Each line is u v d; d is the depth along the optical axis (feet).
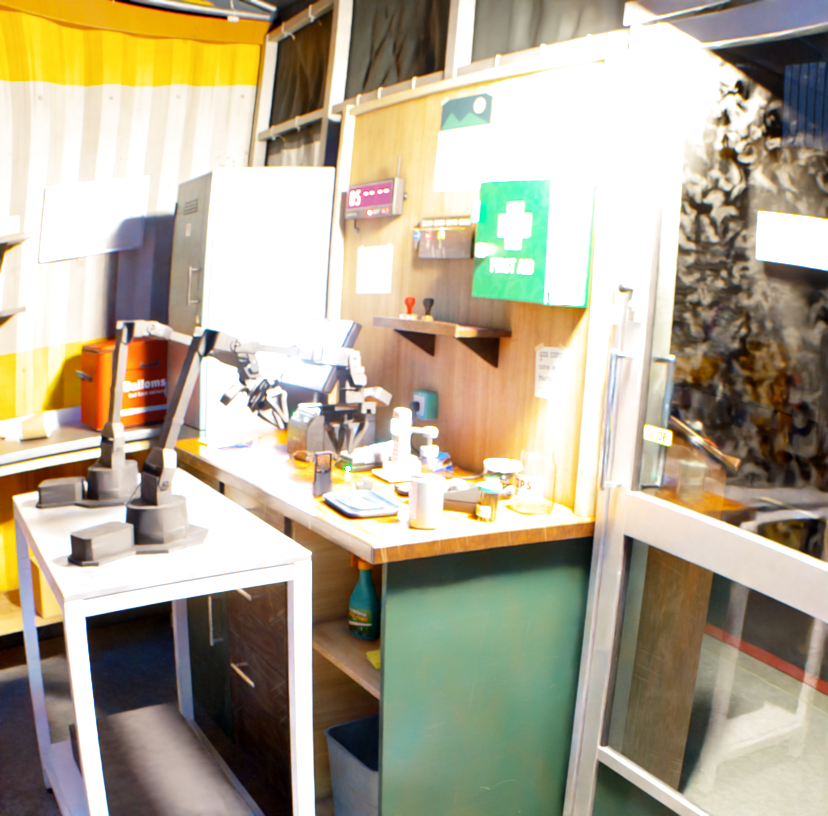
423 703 6.629
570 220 5.744
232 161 10.147
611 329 6.059
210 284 8.297
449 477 7.547
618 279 5.680
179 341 6.815
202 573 5.553
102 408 9.754
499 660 6.832
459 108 6.560
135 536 5.853
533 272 5.970
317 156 9.189
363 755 7.956
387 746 6.623
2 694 10.517
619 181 5.498
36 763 9.179
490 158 6.480
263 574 5.778
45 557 5.756
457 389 7.717
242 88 9.554
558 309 6.429
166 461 5.711
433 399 7.951
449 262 7.326
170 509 5.822
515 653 6.884
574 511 6.755
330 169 8.259
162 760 7.718
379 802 6.850
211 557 5.744
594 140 5.532
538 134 5.950
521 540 6.378
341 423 6.642
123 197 9.576
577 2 5.458
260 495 7.104
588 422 6.380
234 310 8.582
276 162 10.097
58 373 10.548
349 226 8.485
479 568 6.377
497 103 6.172
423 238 7.465
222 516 6.597
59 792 7.897
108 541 5.606
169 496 5.834
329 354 6.207
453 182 6.953
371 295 8.465
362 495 6.845
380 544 5.840
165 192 9.906
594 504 6.705
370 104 7.451
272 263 8.527
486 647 6.714
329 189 8.387
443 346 7.721
